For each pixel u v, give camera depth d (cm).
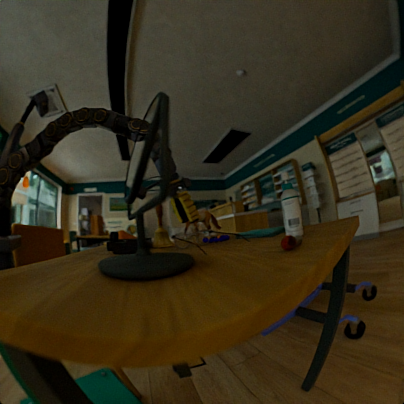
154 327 5.1
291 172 315.3
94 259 21.2
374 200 104.6
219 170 541.7
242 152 414.4
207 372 30.0
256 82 169.6
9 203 13.0
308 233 24.2
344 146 170.7
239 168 524.5
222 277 13.1
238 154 425.6
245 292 8.8
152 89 168.4
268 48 104.8
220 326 5.3
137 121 33.0
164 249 39.1
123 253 30.0
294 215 25.5
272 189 376.8
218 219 239.1
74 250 176.9
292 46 91.3
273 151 368.5
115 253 29.5
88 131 209.7
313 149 248.8
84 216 176.2
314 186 222.2
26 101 67.7
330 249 11.0
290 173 318.5
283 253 16.6
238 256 21.2
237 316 5.9
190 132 296.2
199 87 180.0
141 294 9.5
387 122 70.5
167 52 112.1
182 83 168.3
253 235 40.2
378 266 48.3
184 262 17.0
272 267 12.7
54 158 238.4
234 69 147.6
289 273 9.8
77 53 63.9
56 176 309.5
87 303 5.9
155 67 131.3
